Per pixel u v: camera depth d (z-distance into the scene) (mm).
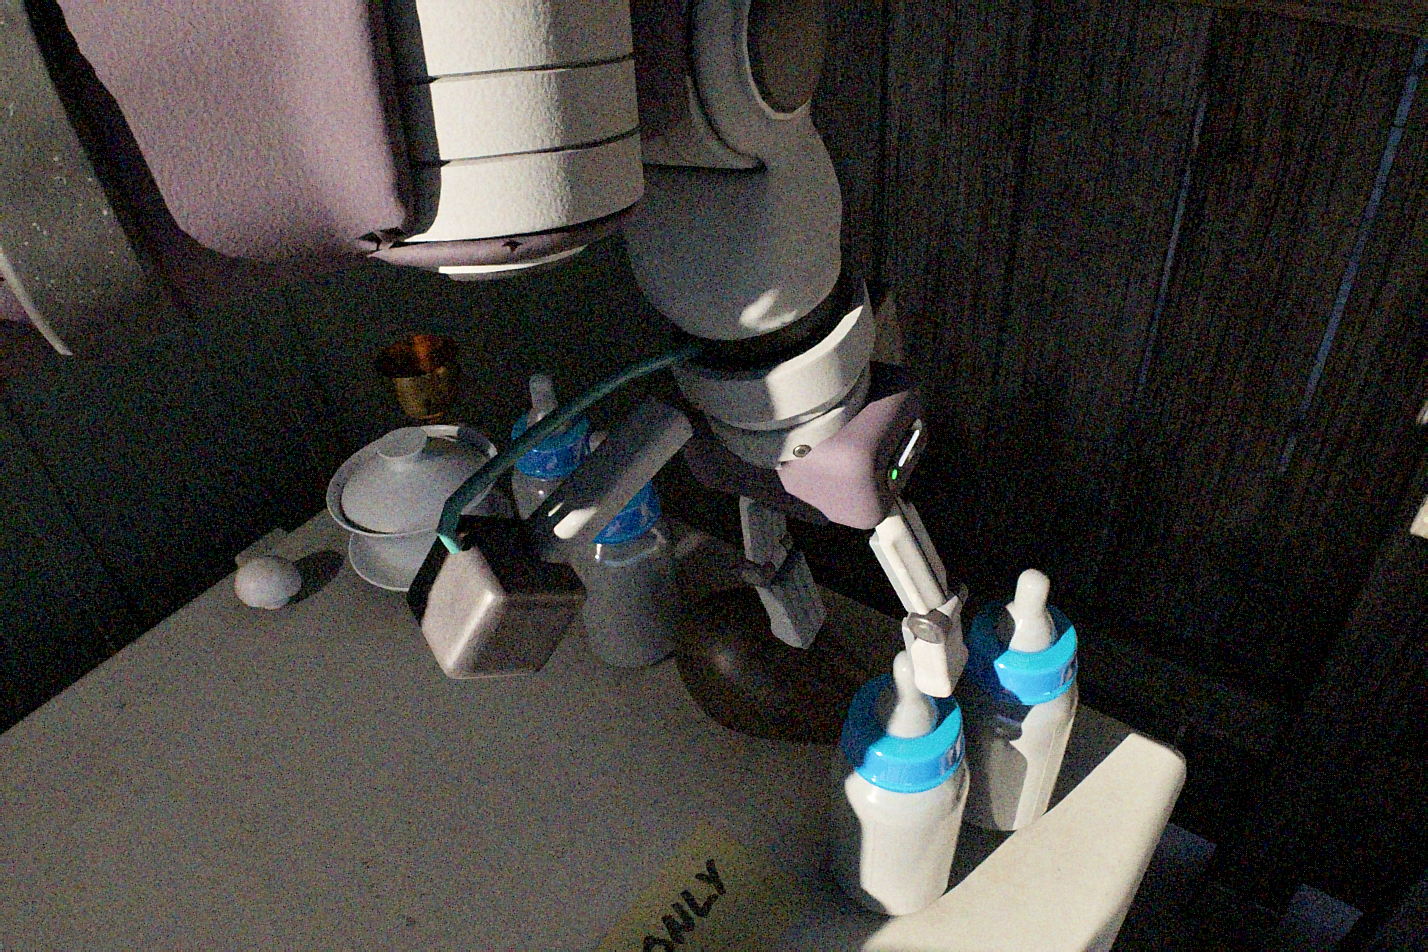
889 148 965
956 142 917
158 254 109
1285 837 1062
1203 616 1040
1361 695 904
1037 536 1124
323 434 736
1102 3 767
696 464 242
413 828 446
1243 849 1113
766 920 401
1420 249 719
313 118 109
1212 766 1147
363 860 434
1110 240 877
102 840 448
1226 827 1187
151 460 631
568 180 122
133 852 443
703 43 143
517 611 179
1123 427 976
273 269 119
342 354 727
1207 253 829
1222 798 1165
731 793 450
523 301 862
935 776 343
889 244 1029
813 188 180
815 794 446
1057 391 1001
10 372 114
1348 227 745
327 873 430
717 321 187
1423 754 933
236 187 109
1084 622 1107
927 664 281
